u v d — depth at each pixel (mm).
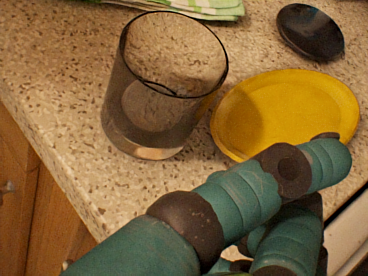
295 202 157
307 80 510
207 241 119
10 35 439
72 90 425
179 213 119
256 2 578
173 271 108
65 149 390
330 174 147
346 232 422
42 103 408
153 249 110
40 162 590
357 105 500
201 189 130
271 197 133
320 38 550
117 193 382
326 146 151
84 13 483
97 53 458
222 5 527
